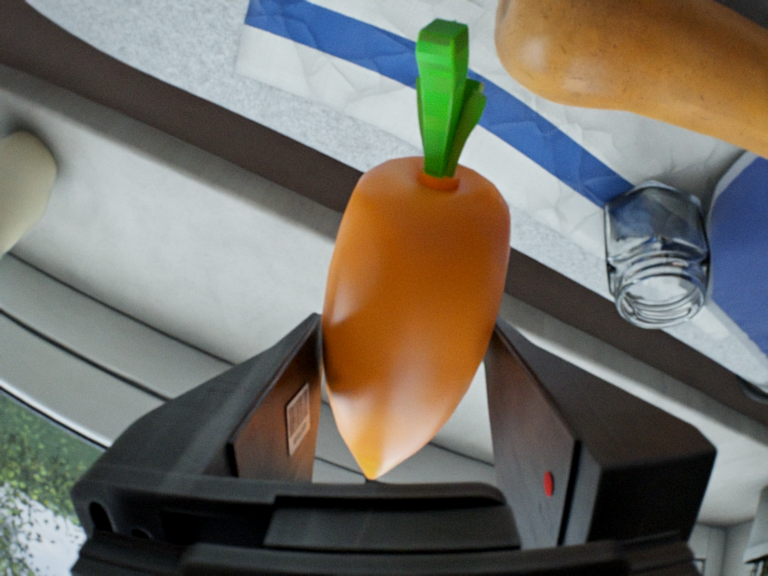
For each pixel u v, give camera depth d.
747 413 0.399
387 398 0.116
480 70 0.194
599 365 0.310
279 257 0.295
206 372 0.432
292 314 0.346
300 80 0.218
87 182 0.282
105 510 0.062
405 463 0.465
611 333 0.364
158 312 0.403
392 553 0.052
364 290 0.104
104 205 0.297
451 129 0.095
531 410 0.093
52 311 0.395
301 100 0.228
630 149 0.204
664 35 0.115
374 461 0.144
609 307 0.377
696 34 0.114
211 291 0.349
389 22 0.186
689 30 0.114
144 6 0.198
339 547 0.053
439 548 0.052
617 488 0.064
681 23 0.113
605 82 0.127
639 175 0.213
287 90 0.224
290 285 0.317
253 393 0.089
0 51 0.266
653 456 0.064
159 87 0.307
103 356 0.399
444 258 0.097
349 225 0.106
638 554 0.054
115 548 0.055
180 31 0.208
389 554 0.053
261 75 0.220
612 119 0.195
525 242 0.268
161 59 0.223
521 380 0.100
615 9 0.111
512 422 0.107
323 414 0.457
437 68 0.083
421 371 0.110
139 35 0.212
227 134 0.310
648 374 0.325
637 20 0.112
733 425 0.342
